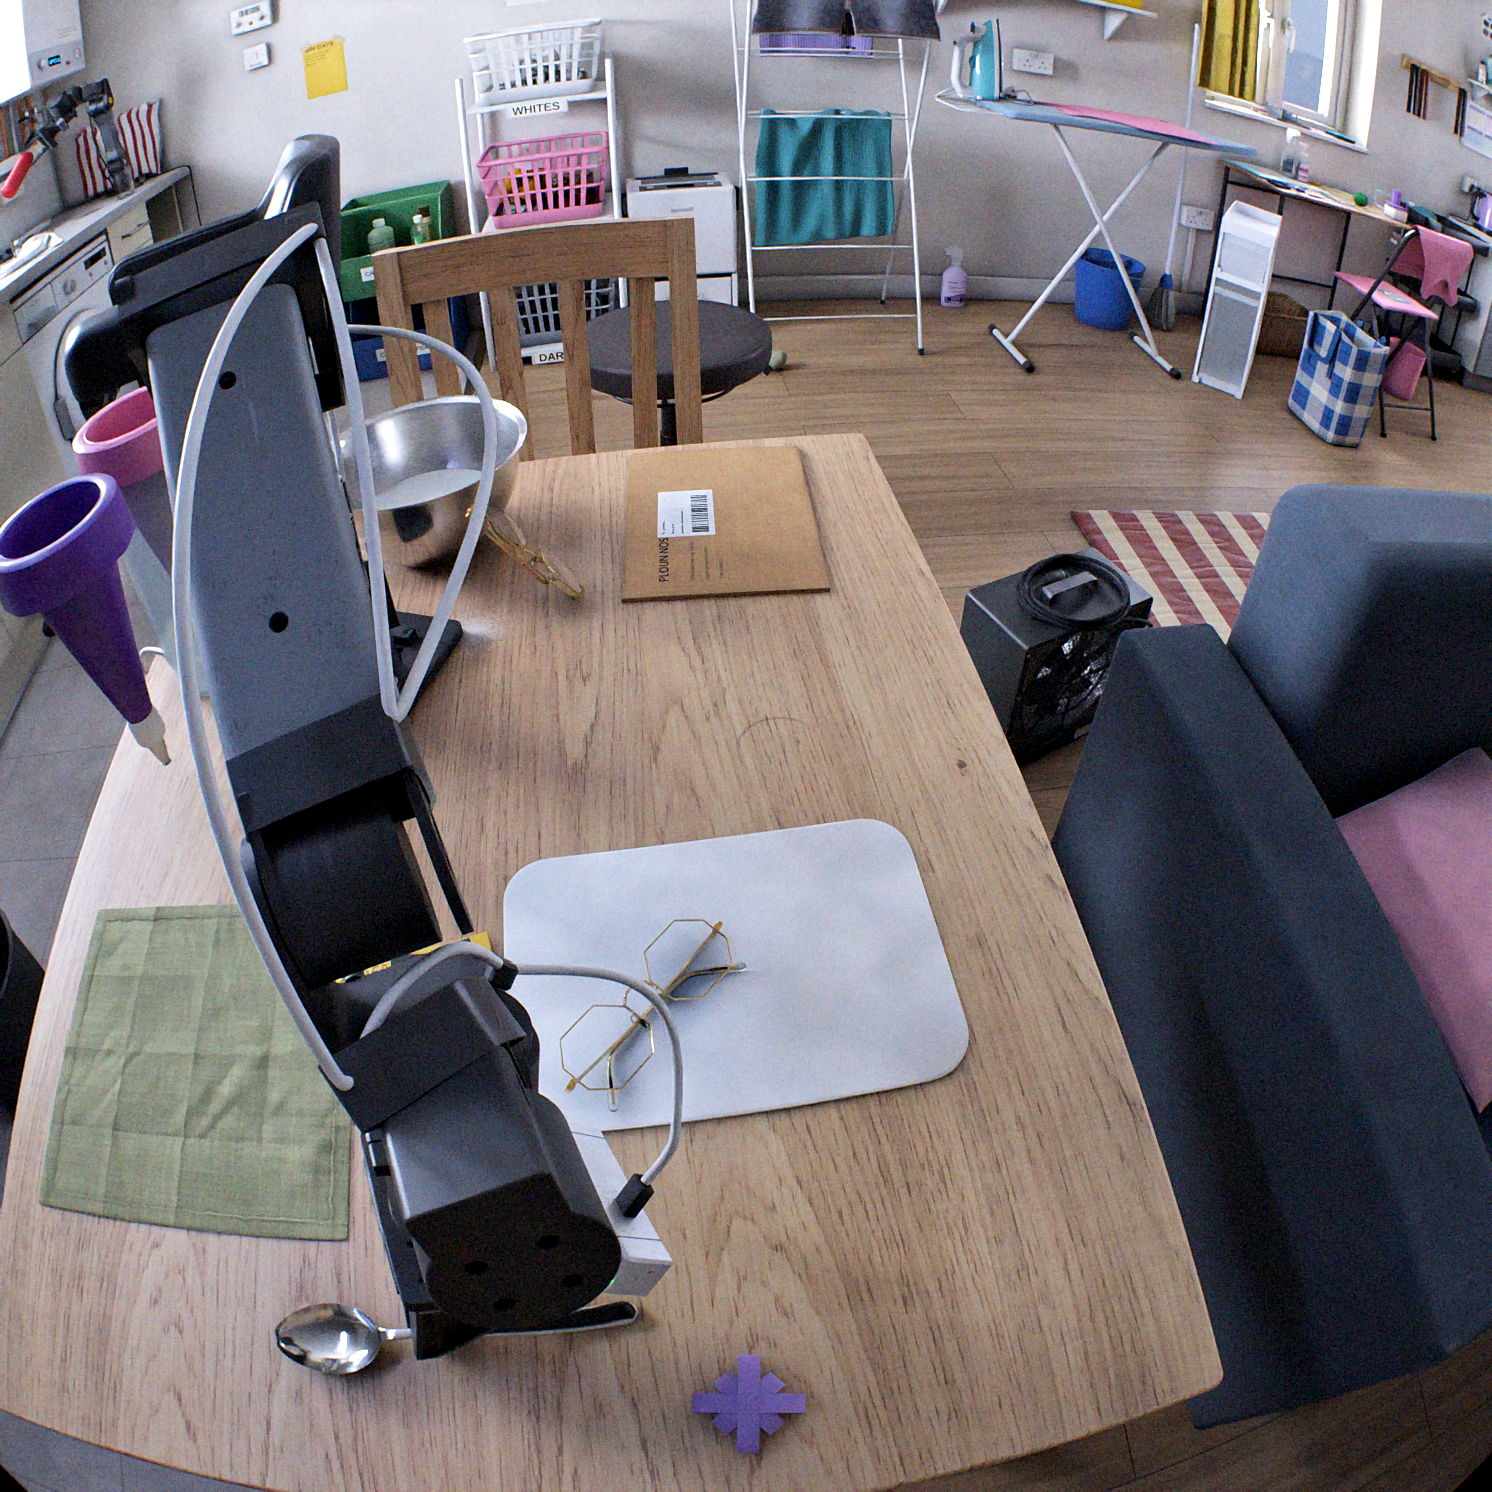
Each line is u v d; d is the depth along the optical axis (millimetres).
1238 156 2860
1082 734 1675
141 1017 488
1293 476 2422
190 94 2233
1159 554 2090
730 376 1674
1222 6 2275
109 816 605
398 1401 344
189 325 264
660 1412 351
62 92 1638
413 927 265
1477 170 2752
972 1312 383
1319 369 2530
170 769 639
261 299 273
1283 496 858
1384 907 811
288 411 276
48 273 1758
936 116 2765
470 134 2620
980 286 3254
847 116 2445
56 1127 423
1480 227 2774
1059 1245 404
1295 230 3092
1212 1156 799
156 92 2180
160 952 523
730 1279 402
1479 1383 729
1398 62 2425
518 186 2509
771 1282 400
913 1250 409
